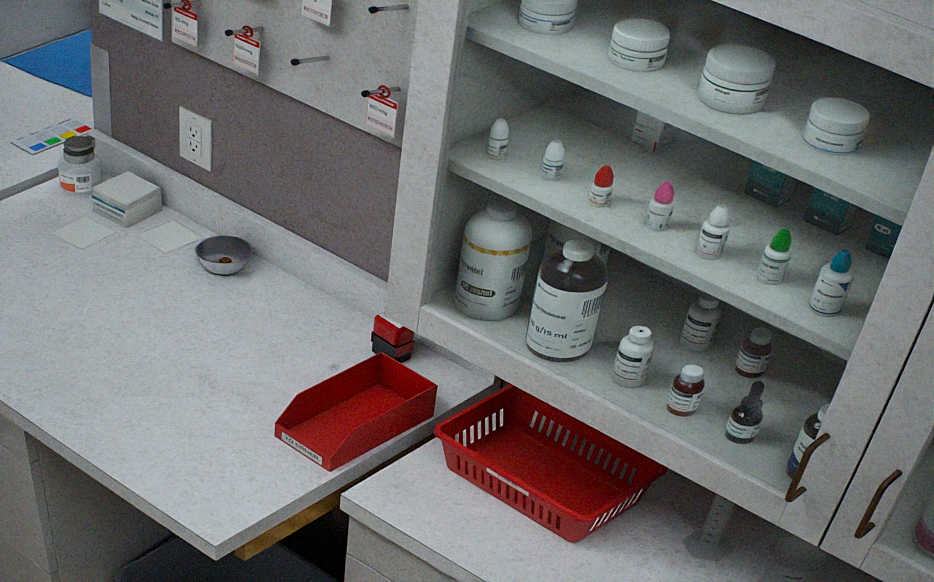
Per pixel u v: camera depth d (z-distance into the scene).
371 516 2.129
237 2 2.258
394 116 2.136
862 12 1.283
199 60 2.417
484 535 2.105
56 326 2.386
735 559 2.100
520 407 2.255
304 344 2.399
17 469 2.401
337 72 2.204
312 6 2.118
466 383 2.355
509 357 1.834
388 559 2.202
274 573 2.788
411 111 1.708
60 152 2.776
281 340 2.402
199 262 2.544
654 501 2.181
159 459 2.172
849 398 1.531
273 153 2.426
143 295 2.464
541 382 1.821
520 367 1.831
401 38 2.084
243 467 2.173
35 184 2.723
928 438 1.497
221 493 2.129
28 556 2.591
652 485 2.207
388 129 2.158
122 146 2.670
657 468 2.131
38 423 2.209
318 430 2.243
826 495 1.624
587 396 1.783
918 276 1.397
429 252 1.829
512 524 2.125
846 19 1.297
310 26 2.186
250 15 2.256
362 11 2.103
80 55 3.061
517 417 2.265
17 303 2.423
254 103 2.388
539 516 2.113
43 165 2.739
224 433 2.226
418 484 2.174
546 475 2.205
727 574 2.076
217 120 2.472
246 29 2.230
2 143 2.788
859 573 2.092
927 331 1.424
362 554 2.240
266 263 2.556
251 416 2.259
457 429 2.182
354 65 2.173
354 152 2.301
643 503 2.176
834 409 1.552
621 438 1.786
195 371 2.328
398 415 2.215
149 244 2.573
